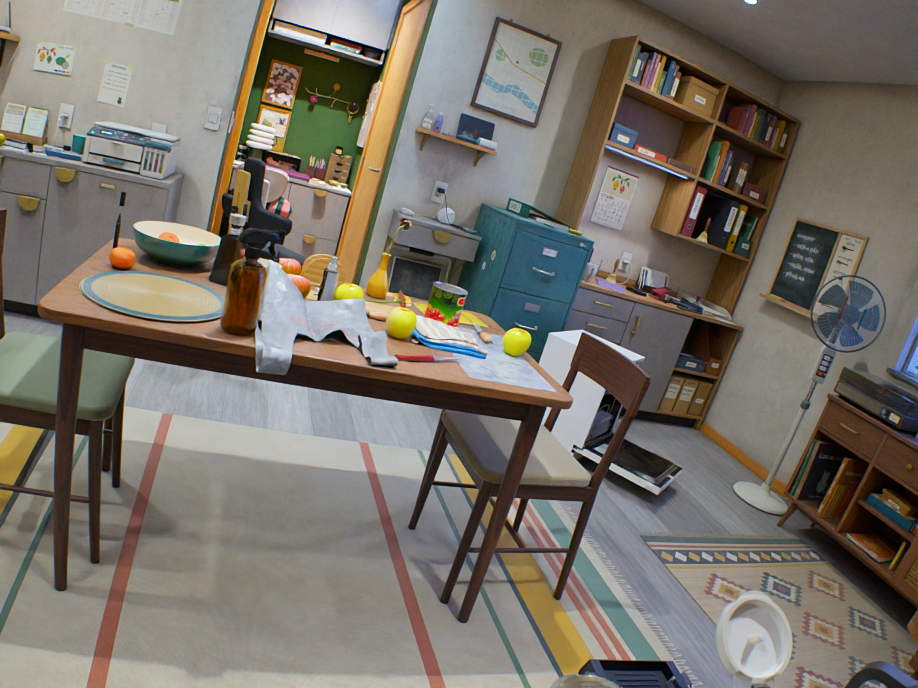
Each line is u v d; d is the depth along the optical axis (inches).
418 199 138.26
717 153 143.48
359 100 186.01
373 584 69.52
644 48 131.99
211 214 132.23
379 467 96.14
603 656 68.12
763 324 150.55
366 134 171.55
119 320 44.20
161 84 114.16
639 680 46.26
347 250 167.68
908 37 93.34
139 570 59.05
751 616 9.82
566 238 126.23
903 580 87.79
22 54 103.28
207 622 55.91
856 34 102.99
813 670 73.67
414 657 60.35
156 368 104.25
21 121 105.83
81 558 57.33
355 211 167.76
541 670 63.42
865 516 104.45
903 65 106.42
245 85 155.90
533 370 64.30
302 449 94.06
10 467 65.76
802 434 133.38
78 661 45.85
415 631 64.10
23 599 49.34
